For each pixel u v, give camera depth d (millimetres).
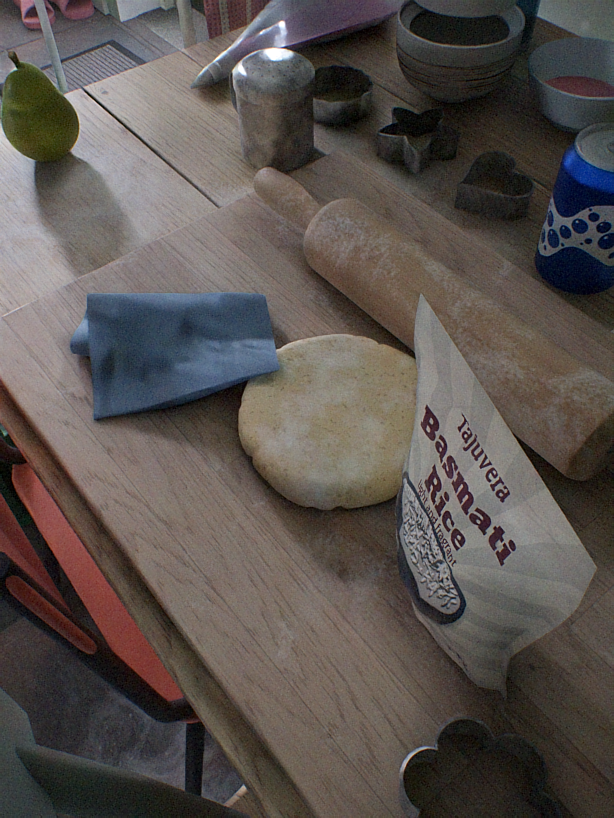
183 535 450
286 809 375
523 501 294
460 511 329
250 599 424
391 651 405
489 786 363
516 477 293
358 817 357
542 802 347
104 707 1139
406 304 496
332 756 373
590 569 257
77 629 469
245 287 579
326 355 503
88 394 517
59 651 1193
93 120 757
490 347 462
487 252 597
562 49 739
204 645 409
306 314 560
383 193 646
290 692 392
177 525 454
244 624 415
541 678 394
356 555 439
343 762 371
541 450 451
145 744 1107
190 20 912
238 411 506
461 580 337
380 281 508
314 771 369
